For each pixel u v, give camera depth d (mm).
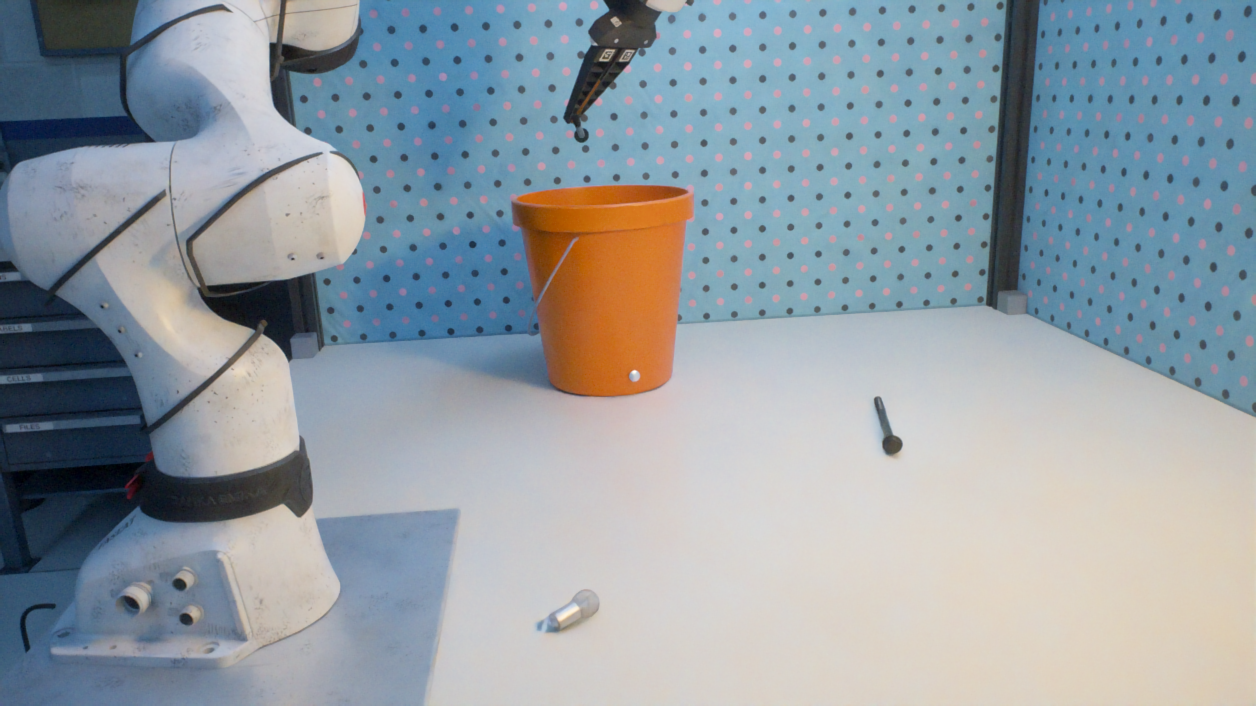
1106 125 1402
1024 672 677
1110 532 875
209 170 663
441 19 1534
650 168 1626
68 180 645
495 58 1557
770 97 1609
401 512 959
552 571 849
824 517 930
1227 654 687
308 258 698
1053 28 1528
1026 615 748
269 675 696
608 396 1323
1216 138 1177
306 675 694
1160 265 1299
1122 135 1366
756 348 1529
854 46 1598
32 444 2551
